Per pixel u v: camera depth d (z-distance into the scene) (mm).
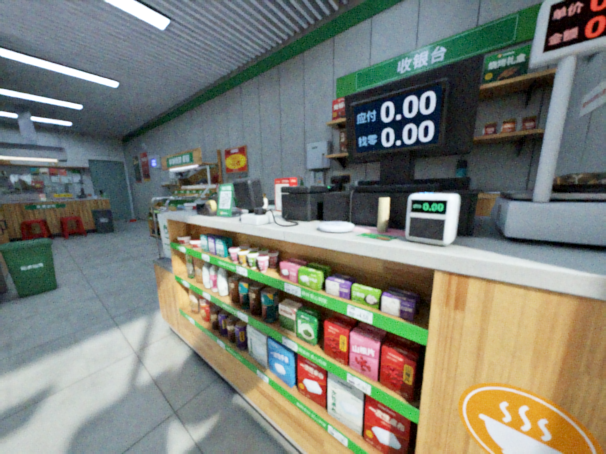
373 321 496
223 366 1033
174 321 1376
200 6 2170
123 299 2011
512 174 1617
